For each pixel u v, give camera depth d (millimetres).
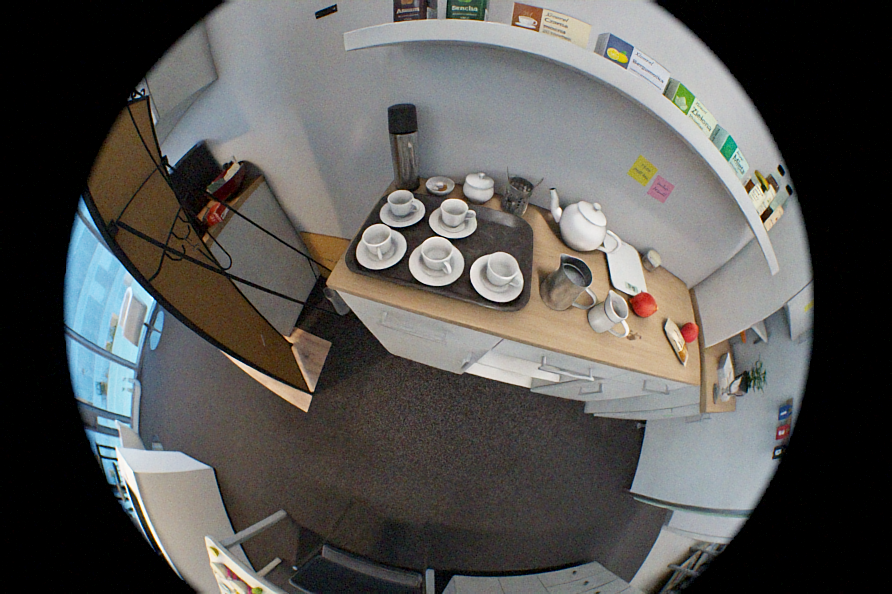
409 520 869
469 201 583
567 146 389
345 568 348
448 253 450
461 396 1205
